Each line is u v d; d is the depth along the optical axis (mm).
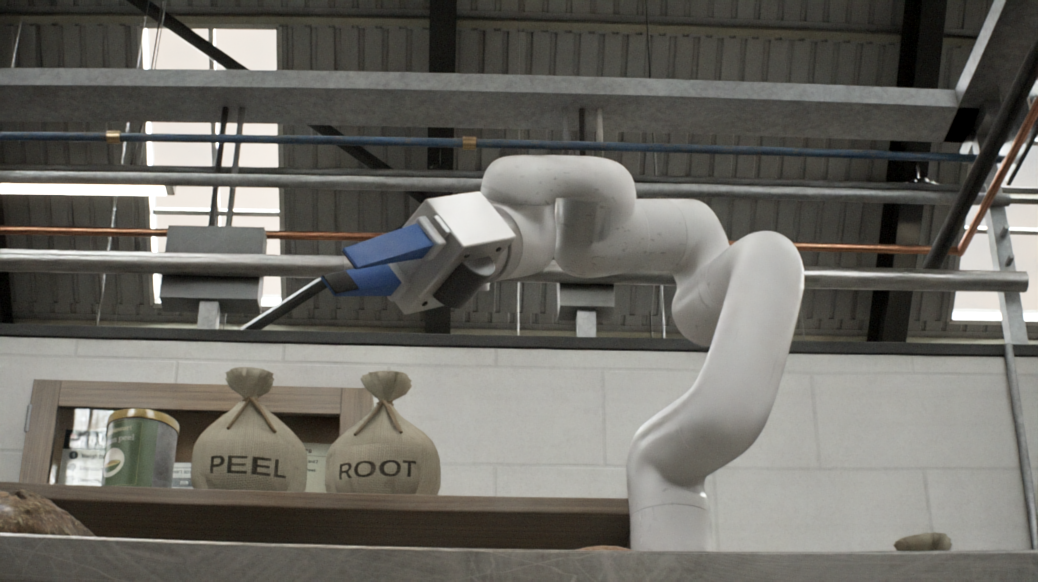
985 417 3362
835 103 3763
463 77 3747
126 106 3774
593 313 3513
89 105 3768
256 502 1694
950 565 1108
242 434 1764
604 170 1634
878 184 3780
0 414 3271
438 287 1507
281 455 1761
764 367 1529
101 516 1725
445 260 1475
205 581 1081
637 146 3696
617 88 3749
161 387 3199
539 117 3822
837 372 3402
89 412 3273
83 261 3453
